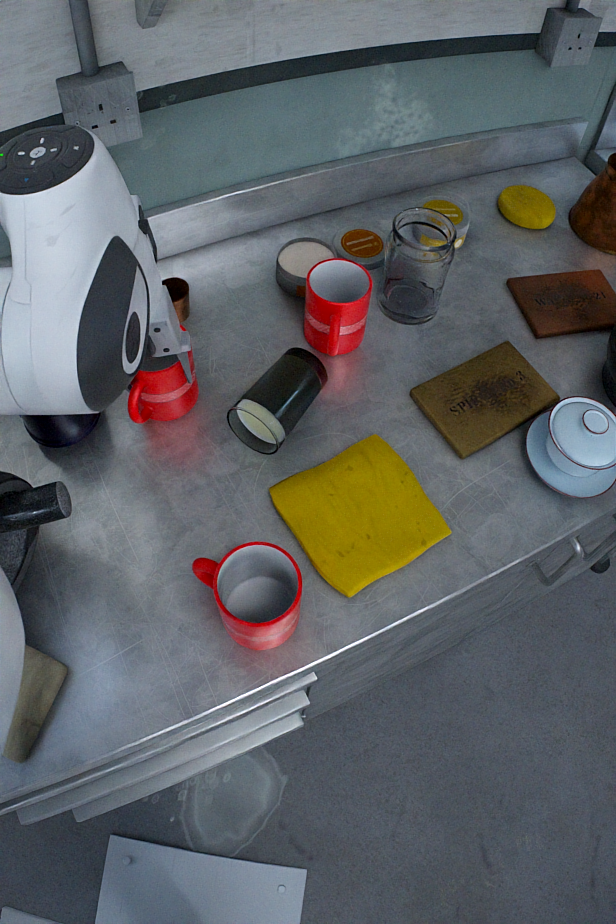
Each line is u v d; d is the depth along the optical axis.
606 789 1.360
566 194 1.032
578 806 1.340
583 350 0.848
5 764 0.543
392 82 0.827
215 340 0.814
